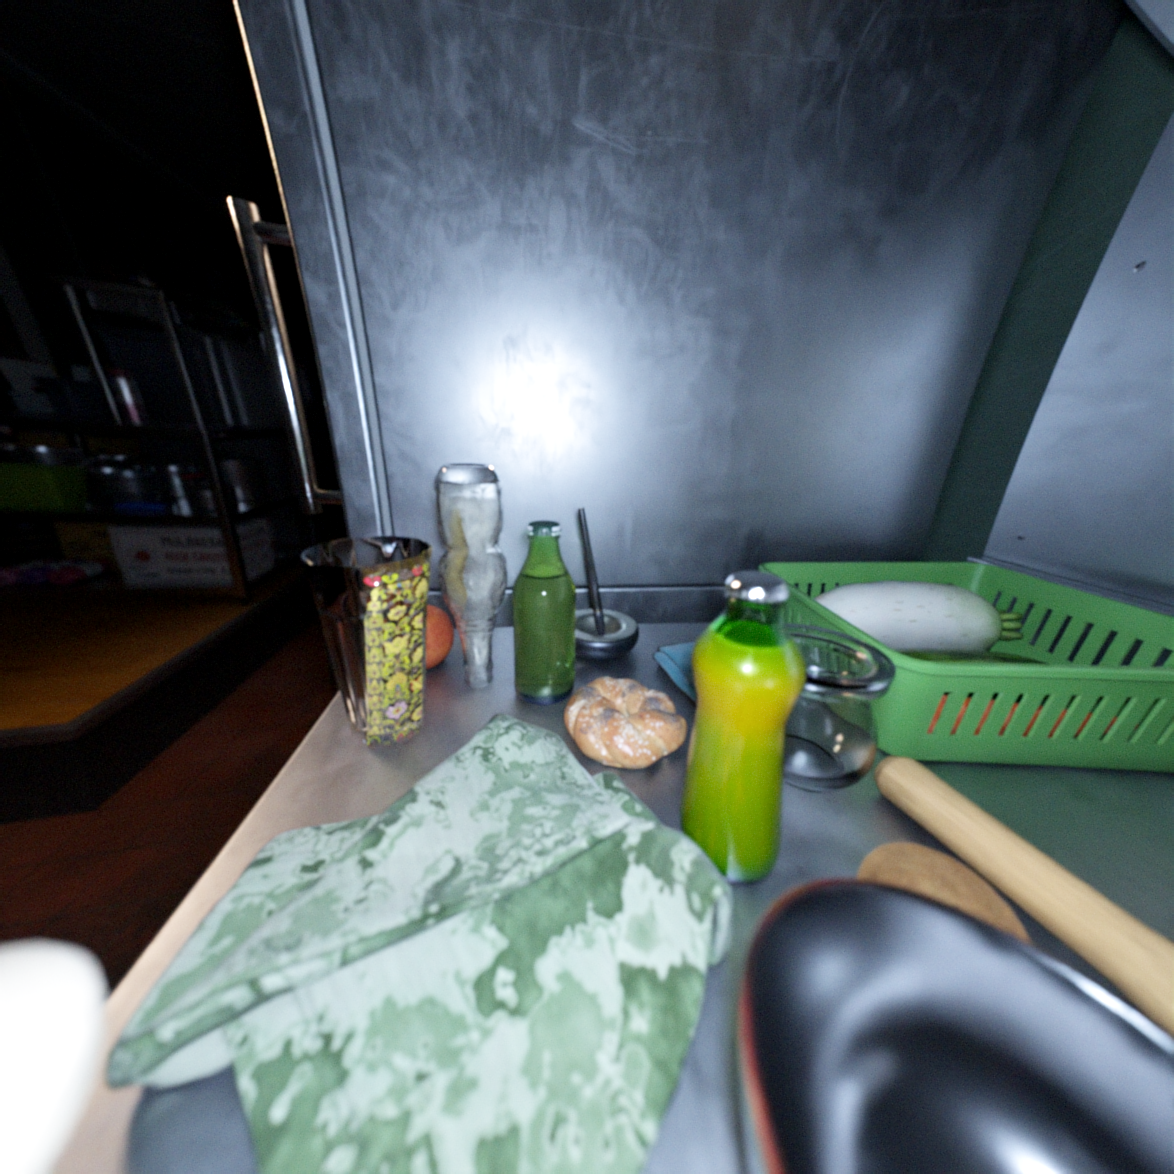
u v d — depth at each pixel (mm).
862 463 602
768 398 564
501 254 492
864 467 604
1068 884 239
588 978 205
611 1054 189
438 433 537
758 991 150
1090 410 490
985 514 579
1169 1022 209
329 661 650
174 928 239
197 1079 193
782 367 555
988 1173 161
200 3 2252
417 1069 186
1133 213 477
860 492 614
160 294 1776
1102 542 479
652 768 330
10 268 2675
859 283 538
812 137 494
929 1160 162
